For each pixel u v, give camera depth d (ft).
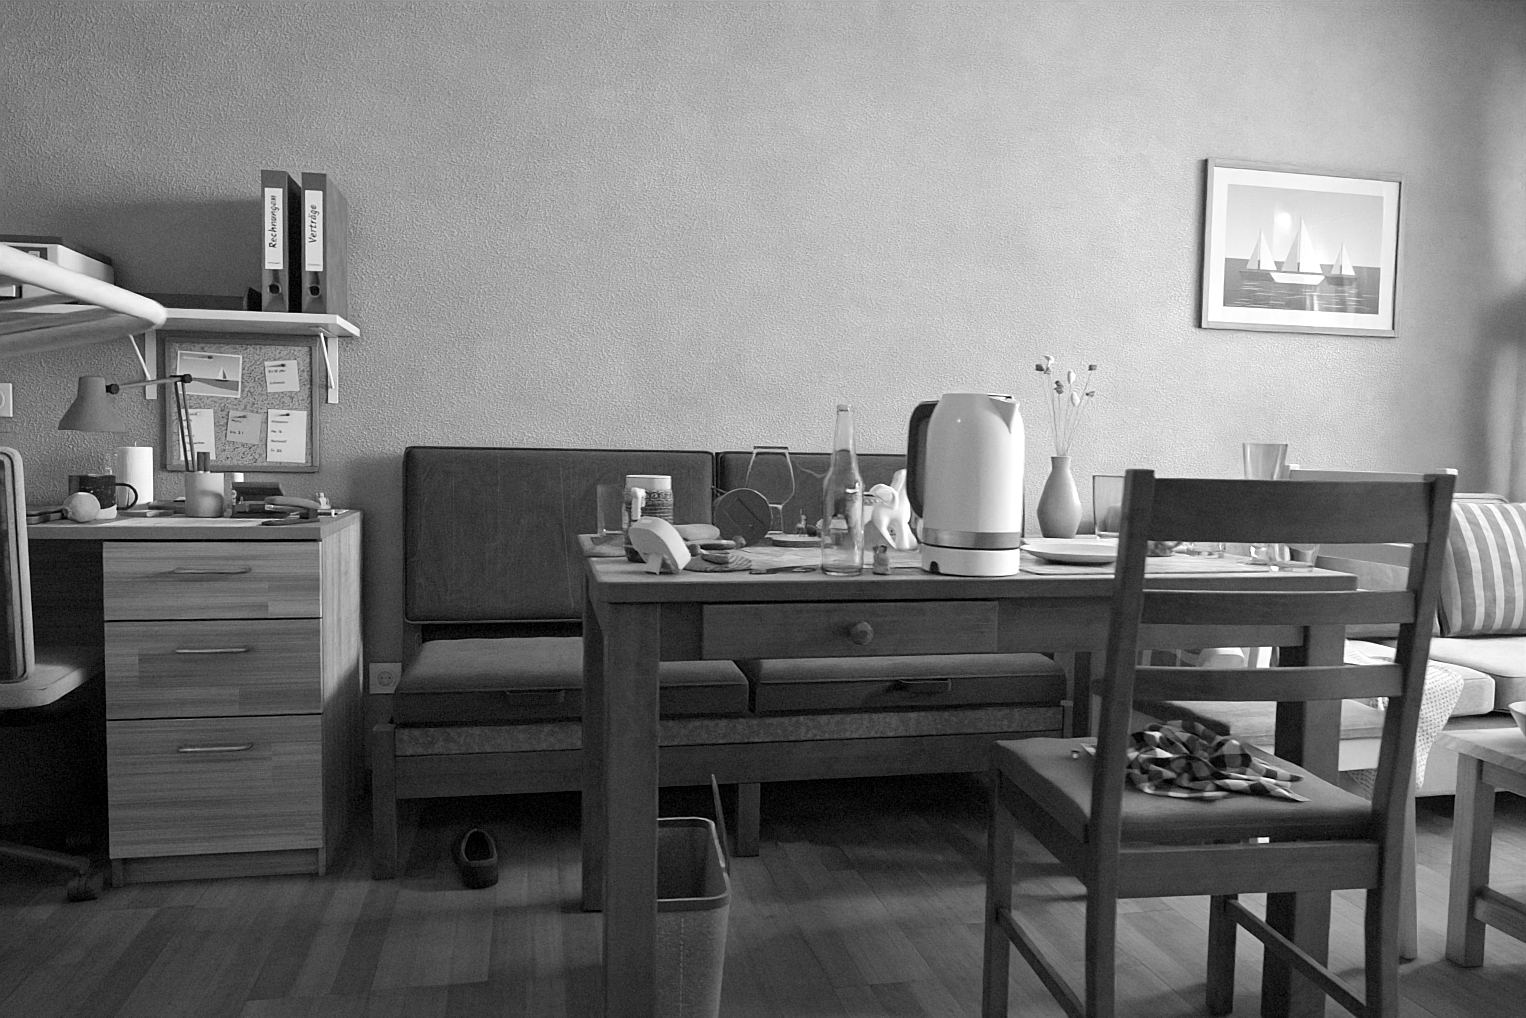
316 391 9.094
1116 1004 6.007
